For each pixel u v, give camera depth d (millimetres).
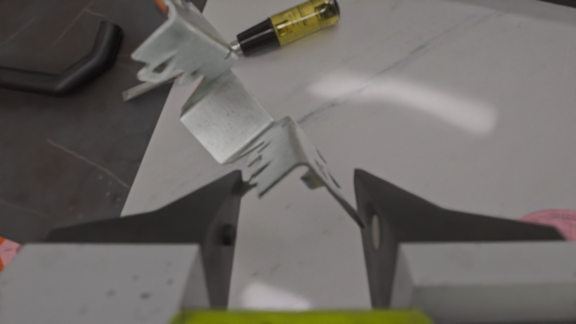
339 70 354
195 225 88
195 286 75
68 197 356
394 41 355
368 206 110
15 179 368
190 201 105
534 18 345
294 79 357
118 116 371
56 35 404
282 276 315
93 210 350
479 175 317
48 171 365
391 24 360
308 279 312
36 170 367
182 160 351
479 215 91
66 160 366
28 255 76
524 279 67
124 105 373
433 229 84
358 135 337
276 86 358
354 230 318
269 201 332
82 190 356
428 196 317
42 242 83
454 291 68
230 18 382
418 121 334
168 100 367
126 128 367
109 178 356
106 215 348
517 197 309
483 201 311
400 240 81
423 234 83
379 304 95
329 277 311
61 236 85
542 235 81
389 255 85
